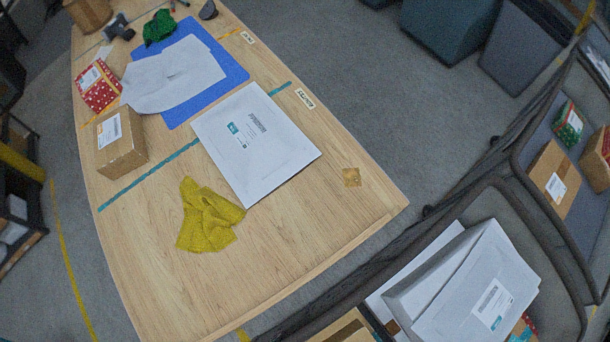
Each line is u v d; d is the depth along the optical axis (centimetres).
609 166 66.6
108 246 65.4
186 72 89.3
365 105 182.3
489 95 181.7
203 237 64.9
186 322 56.7
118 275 61.8
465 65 195.3
